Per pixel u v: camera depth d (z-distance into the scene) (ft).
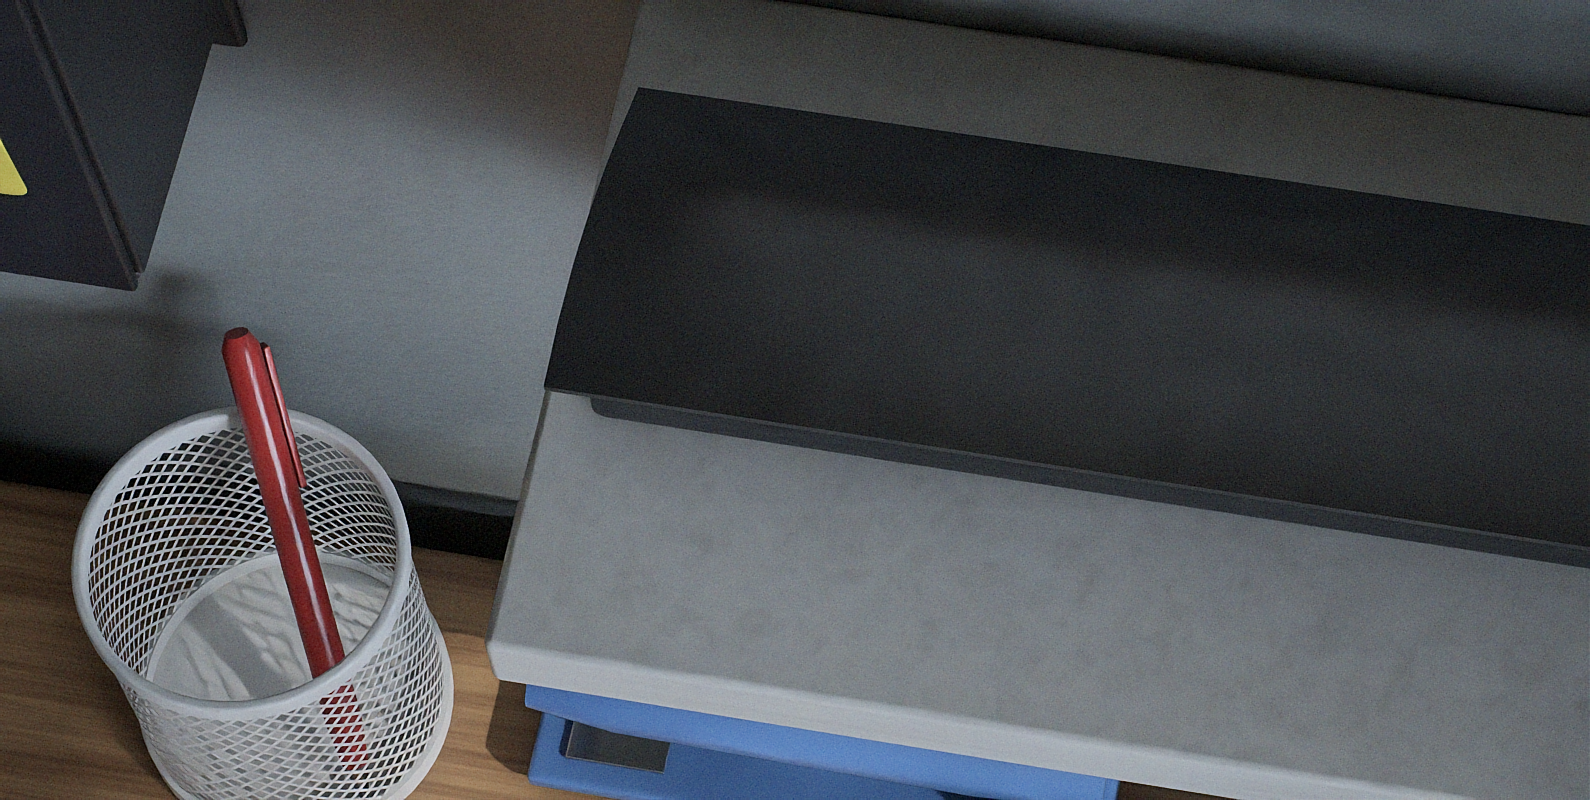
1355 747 2.429
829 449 2.520
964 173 2.474
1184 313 2.381
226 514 3.428
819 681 2.464
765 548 2.505
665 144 2.485
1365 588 2.474
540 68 2.831
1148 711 2.445
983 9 2.643
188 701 3.150
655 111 2.515
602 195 2.444
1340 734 2.433
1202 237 2.432
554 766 3.424
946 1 2.643
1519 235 2.449
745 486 2.524
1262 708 2.443
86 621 3.185
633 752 3.420
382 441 3.488
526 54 2.817
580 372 2.373
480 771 3.456
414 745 3.401
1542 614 2.460
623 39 2.771
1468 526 2.304
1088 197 2.460
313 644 3.331
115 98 2.572
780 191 2.451
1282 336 2.369
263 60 2.899
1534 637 2.454
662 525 2.515
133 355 3.423
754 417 2.356
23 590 3.551
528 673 2.512
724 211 2.436
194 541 3.564
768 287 2.394
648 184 2.453
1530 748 2.423
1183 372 2.354
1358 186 2.597
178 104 2.718
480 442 3.449
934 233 2.426
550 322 3.205
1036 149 2.501
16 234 2.659
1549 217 2.580
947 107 2.636
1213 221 2.445
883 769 3.274
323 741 3.465
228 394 3.460
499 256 3.115
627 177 2.457
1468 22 2.542
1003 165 2.484
